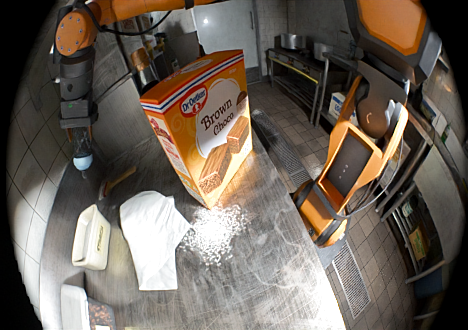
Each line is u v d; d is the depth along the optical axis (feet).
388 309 1.155
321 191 1.129
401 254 1.729
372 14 0.229
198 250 0.676
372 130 0.758
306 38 5.035
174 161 0.618
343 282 2.136
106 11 0.279
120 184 1.063
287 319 0.434
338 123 0.921
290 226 0.676
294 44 4.949
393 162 2.180
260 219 0.727
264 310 0.477
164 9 0.459
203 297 0.540
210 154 0.644
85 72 0.371
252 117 5.909
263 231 0.688
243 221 0.735
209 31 5.631
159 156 1.164
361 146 0.853
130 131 1.278
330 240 1.087
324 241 1.142
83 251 0.558
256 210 0.759
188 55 3.156
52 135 0.447
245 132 0.862
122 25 0.701
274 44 6.603
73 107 0.432
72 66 0.253
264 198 0.791
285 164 4.247
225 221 0.747
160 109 0.365
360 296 1.779
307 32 4.758
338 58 2.715
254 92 7.352
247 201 0.798
